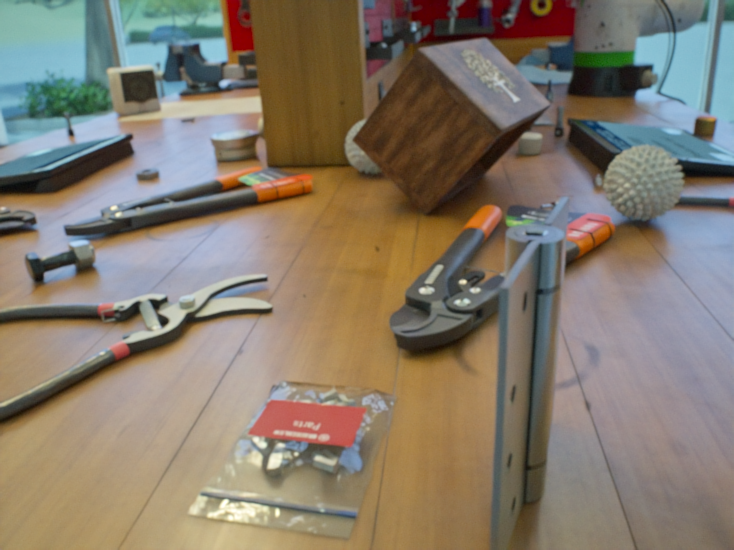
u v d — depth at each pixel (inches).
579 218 21.40
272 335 15.99
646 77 51.78
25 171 31.81
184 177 33.09
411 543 9.46
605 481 10.46
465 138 22.66
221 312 17.15
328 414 11.95
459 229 22.95
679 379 13.16
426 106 22.94
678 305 16.37
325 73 31.85
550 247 8.43
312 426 11.62
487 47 27.08
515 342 7.79
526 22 86.08
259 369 14.47
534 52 72.38
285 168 33.78
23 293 19.40
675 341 14.65
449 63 23.01
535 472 9.89
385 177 30.78
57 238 24.46
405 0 75.76
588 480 10.51
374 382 13.71
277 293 18.43
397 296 17.81
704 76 96.25
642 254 19.81
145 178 32.96
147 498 10.64
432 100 22.74
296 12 30.87
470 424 12.14
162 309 17.39
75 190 31.77
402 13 73.83
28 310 17.48
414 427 12.15
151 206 26.29
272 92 32.53
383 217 24.76
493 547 8.62
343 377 13.97
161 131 48.22
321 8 30.66
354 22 30.73
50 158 35.26
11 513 10.41
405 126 23.65
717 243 20.37
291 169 33.48
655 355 14.12
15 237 24.89
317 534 9.72
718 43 93.18
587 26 52.61
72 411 13.20
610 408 12.36
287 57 31.76
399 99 23.37
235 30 93.55
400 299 17.61
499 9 85.86
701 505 9.81
